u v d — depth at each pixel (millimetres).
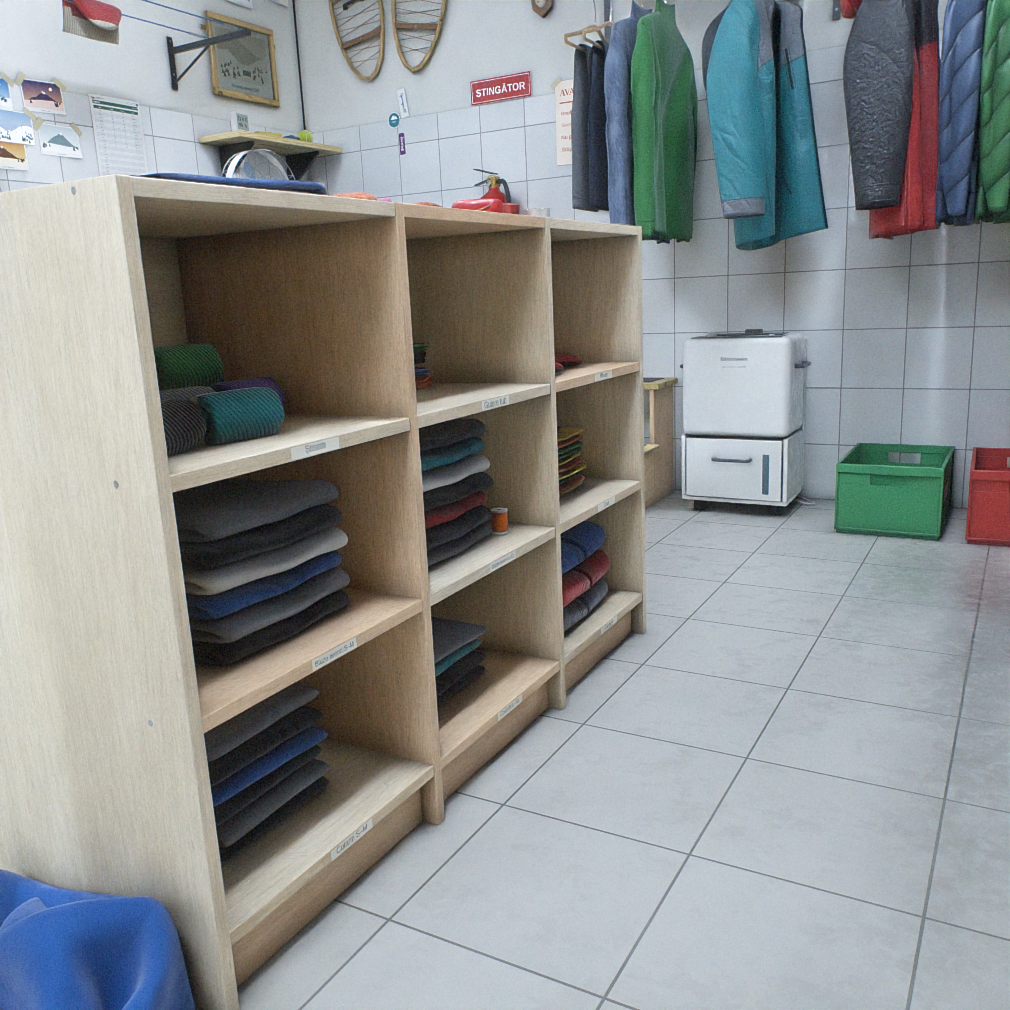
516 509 1697
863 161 2418
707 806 1402
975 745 1544
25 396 960
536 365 1612
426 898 1220
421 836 1360
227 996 1022
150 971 954
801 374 3083
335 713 1443
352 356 1272
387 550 1317
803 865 1250
